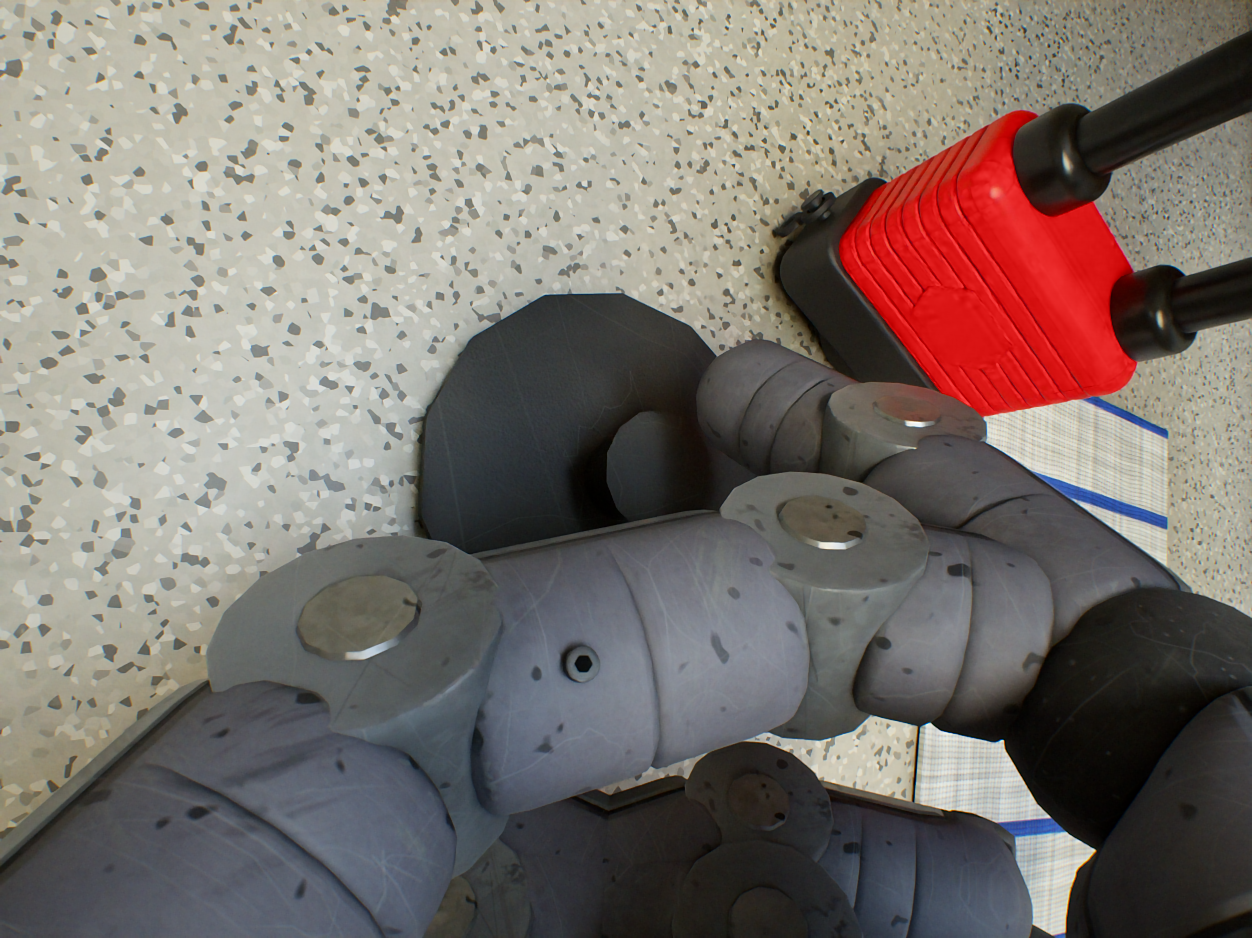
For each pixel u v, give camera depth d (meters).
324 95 0.119
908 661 0.058
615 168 0.147
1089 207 0.127
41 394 0.098
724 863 0.079
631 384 0.134
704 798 0.087
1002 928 0.078
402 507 0.121
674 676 0.052
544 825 0.083
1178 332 0.122
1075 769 0.051
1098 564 0.058
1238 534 0.281
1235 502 0.281
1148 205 0.263
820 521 0.063
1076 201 0.113
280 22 0.117
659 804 0.087
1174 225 0.273
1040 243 0.119
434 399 0.120
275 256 0.114
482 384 0.121
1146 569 0.058
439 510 0.116
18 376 0.096
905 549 0.060
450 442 0.117
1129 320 0.124
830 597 0.056
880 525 0.063
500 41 0.136
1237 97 0.092
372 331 0.121
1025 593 0.057
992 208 0.117
